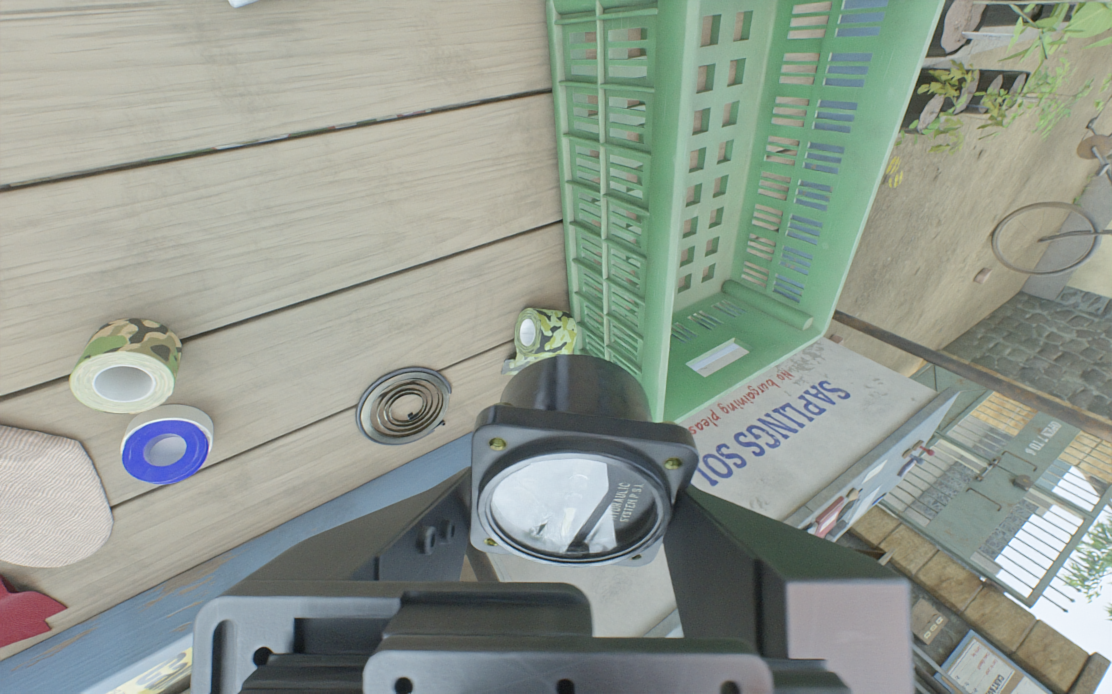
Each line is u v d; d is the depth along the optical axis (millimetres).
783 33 470
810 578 70
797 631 69
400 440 491
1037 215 4376
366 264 384
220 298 338
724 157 553
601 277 433
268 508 450
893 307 3435
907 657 69
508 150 402
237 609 65
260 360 375
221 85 281
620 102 425
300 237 347
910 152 2370
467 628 60
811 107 474
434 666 53
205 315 338
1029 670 2579
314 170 330
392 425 483
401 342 439
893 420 1739
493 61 359
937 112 1167
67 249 280
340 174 340
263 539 453
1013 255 4642
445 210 398
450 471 502
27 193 260
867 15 498
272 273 349
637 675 52
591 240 490
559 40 355
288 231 340
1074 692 2425
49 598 376
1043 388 4321
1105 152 3113
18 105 242
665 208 318
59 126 254
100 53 249
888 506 3353
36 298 284
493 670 53
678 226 324
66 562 369
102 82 254
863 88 427
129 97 263
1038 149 3443
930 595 2949
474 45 346
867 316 3226
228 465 406
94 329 307
